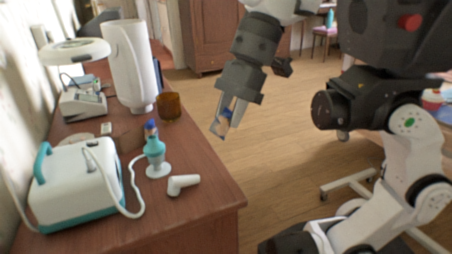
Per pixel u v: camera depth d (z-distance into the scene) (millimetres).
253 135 2306
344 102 689
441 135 741
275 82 3393
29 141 712
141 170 661
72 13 2316
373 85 653
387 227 950
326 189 1572
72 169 519
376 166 1880
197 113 2727
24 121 710
